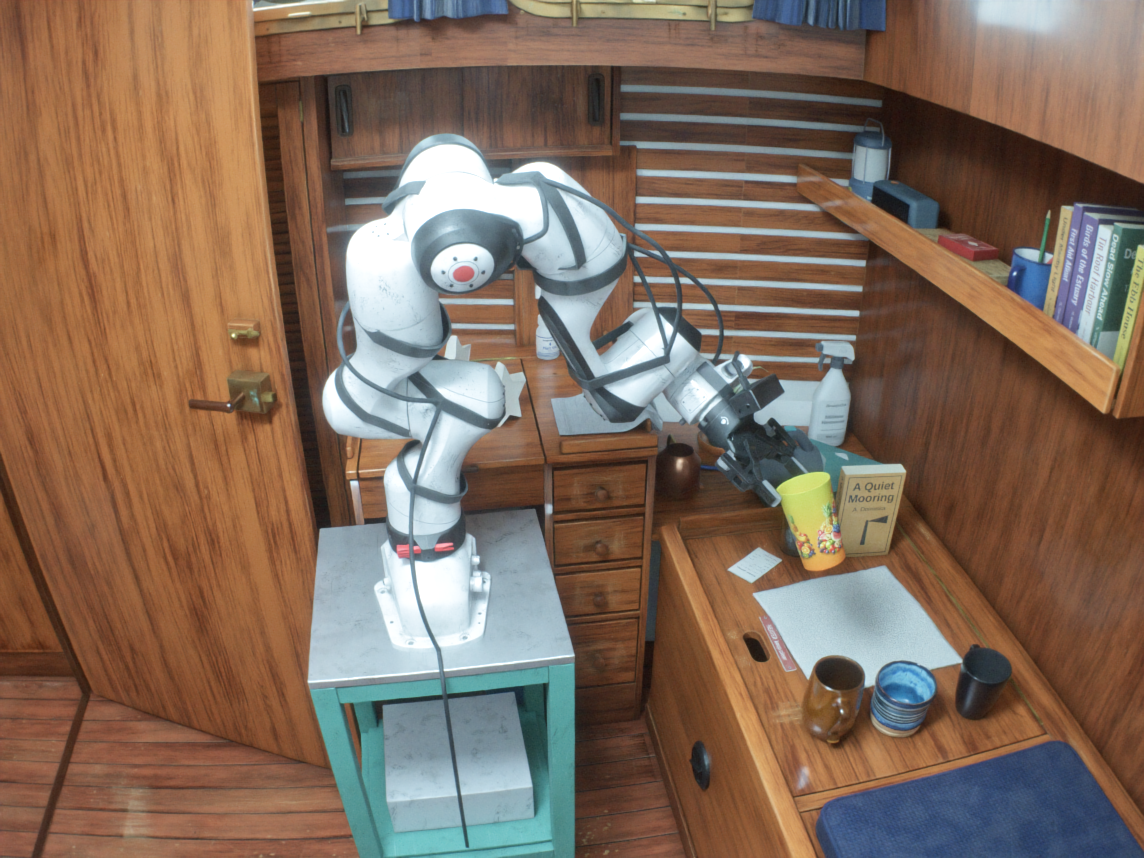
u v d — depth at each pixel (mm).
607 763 1927
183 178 1244
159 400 1467
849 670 1292
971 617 1527
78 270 1376
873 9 1198
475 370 1197
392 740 1579
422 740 1582
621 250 1062
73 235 1343
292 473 1468
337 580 1398
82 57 1177
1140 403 964
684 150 1900
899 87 1196
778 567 1680
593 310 1093
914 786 1141
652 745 1974
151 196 1272
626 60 1323
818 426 2054
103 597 1796
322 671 1213
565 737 1339
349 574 1412
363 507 1644
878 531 1675
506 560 1452
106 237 1329
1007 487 1497
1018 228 1388
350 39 1317
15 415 1594
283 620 1659
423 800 1464
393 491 1250
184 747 1908
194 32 1123
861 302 2044
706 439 2108
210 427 1466
